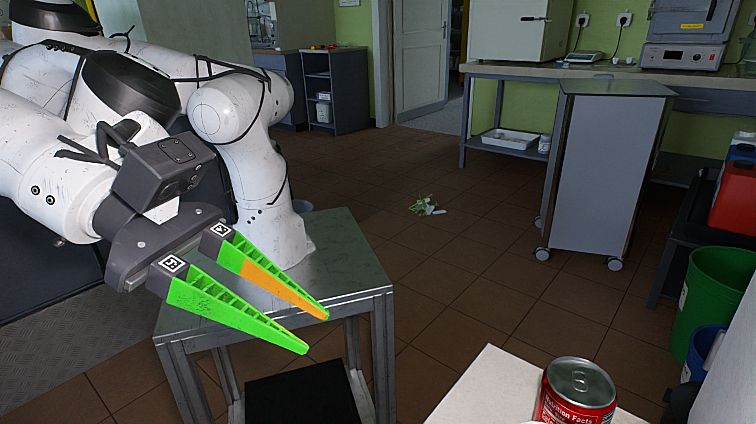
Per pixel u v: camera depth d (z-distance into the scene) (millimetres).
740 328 329
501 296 1878
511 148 3177
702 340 1253
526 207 2719
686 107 2300
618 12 2895
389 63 4536
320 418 1057
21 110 352
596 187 1879
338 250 903
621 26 2857
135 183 307
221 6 2257
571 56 2890
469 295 1892
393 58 4568
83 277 1458
